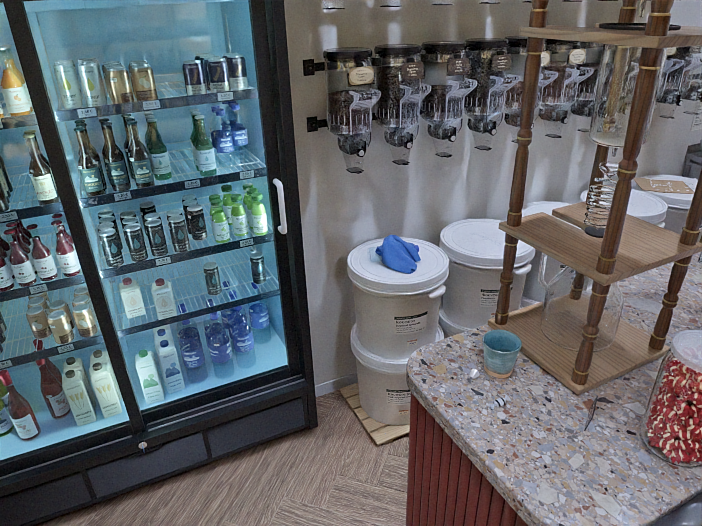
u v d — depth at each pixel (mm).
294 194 1808
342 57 1717
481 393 1200
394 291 1973
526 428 1099
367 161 2148
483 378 1246
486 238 2302
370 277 2006
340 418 2438
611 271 1040
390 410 2301
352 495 2057
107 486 1975
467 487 1196
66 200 1494
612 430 1084
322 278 2294
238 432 2153
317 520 1961
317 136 2002
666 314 1240
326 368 2530
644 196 2711
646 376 1231
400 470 2160
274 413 2200
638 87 878
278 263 1944
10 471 1768
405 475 2136
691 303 1507
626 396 1173
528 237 1208
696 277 1641
